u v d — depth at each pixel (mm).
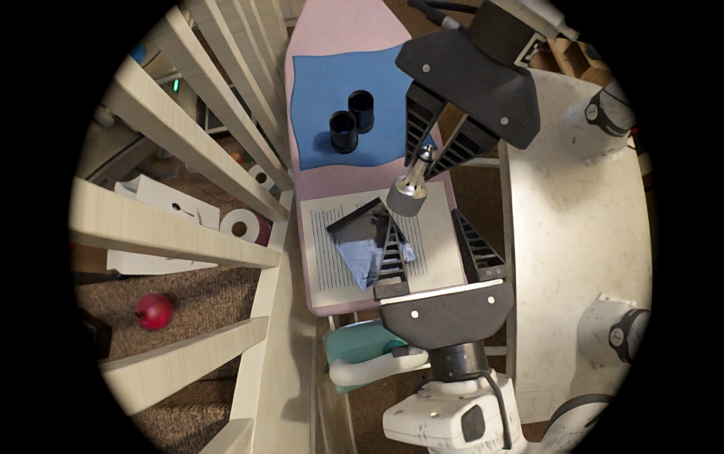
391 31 591
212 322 535
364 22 596
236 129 413
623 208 603
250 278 551
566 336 550
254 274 552
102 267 592
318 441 501
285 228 583
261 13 613
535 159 620
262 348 361
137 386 139
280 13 679
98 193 134
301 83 562
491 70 173
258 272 553
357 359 417
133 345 522
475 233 273
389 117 550
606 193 609
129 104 173
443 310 233
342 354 418
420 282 494
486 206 1413
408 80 566
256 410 295
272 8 606
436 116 226
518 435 188
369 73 569
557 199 603
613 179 616
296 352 508
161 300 492
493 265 275
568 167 618
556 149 626
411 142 260
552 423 220
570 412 208
